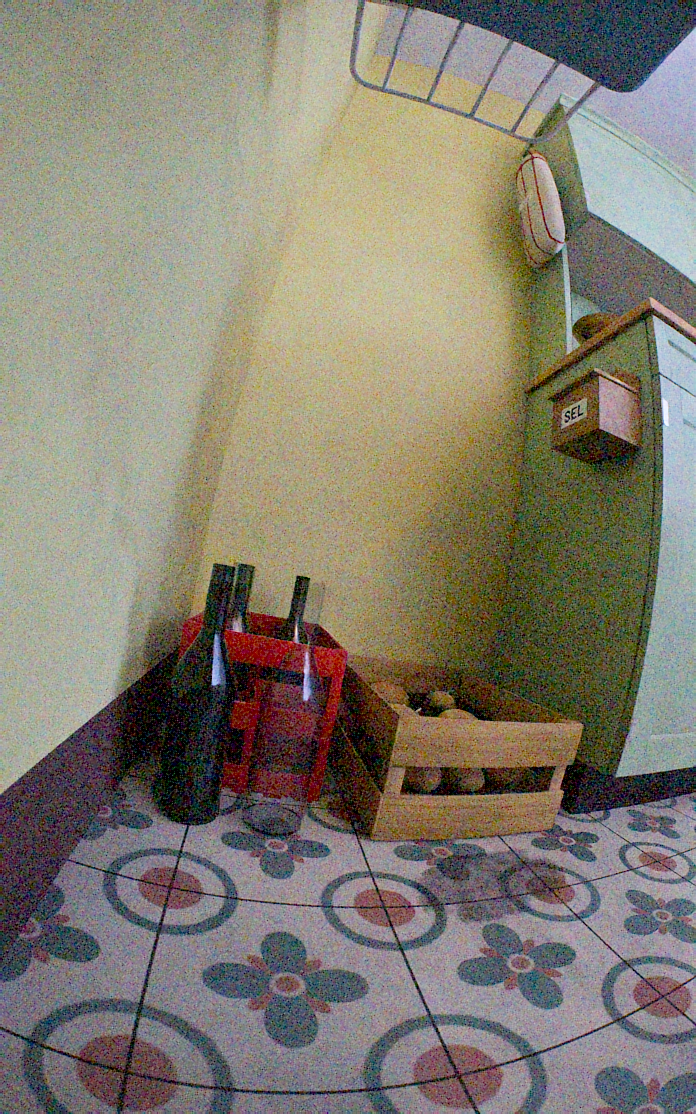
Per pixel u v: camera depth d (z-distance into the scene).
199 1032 0.147
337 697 0.536
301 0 0.206
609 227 0.748
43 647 0.243
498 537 0.954
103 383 0.257
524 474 0.950
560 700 0.671
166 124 0.177
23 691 0.217
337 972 0.231
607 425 0.566
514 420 0.977
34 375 0.174
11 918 0.165
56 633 0.261
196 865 0.337
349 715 0.844
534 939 0.274
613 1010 0.163
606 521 0.649
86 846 0.307
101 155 0.139
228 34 0.159
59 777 0.273
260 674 0.808
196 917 0.264
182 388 0.449
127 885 0.276
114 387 0.276
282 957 0.240
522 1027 0.167
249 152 0.353
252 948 0.243
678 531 0.531
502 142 1.059
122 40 0.086
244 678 0.709
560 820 0.535
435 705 0.751
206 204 0.312
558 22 0.150
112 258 0.205
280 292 0.891
